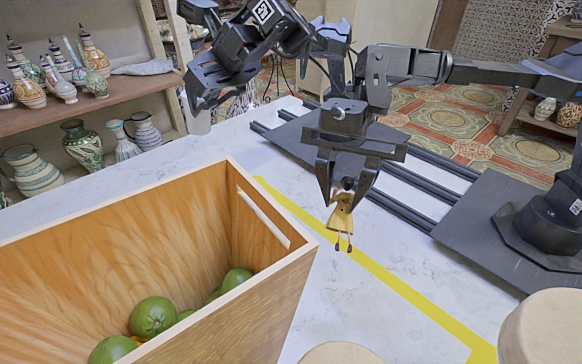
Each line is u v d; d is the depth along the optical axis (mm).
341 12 2359
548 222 605
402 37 2968
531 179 2081
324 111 318
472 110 2896
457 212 739
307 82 3069
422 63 393
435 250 694
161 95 1557
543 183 2047
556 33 1957
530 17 3305
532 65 418
